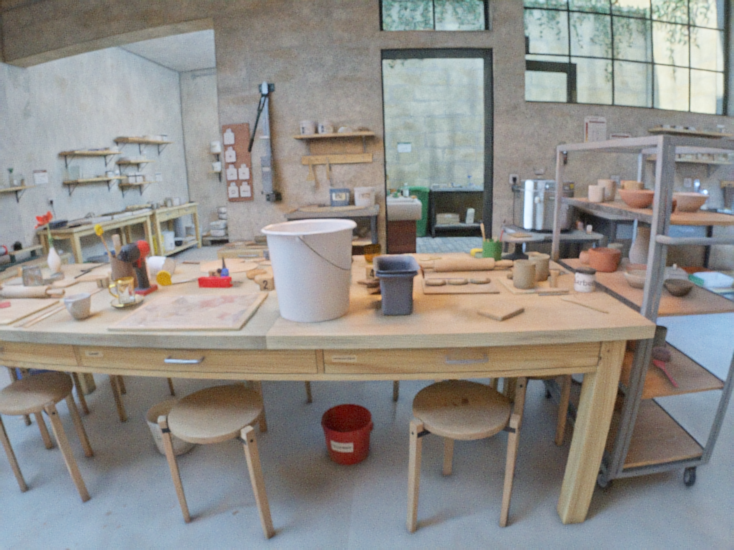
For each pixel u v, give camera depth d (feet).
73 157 14.287
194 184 25.000
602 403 3.723
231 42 10.596
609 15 10.164
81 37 10.623
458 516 4.479
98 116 16.182
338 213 9.790
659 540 3.677
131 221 16.516
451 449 5.061
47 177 13.382
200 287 5.122
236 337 3.573
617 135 10.674
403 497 4.845
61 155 14.080
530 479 4.967
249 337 3.566
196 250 22.291
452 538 4.167
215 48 10.655
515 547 3.952
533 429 6.012
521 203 10.284
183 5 10.347
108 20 10.480
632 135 10.661
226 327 3.654
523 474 5.074
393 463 5.486
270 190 11.056
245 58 10.703
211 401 4.412
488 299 4.292
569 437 5.724
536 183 9.672
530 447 5.602
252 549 4.078
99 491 4.787
